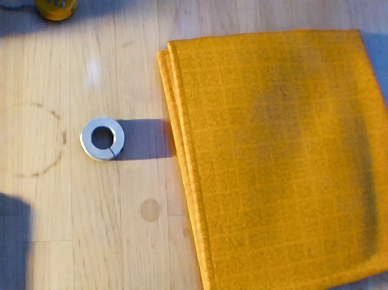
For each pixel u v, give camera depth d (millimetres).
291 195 204
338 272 202
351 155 210
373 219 210
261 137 203
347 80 217
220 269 192
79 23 207
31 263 191
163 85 211
